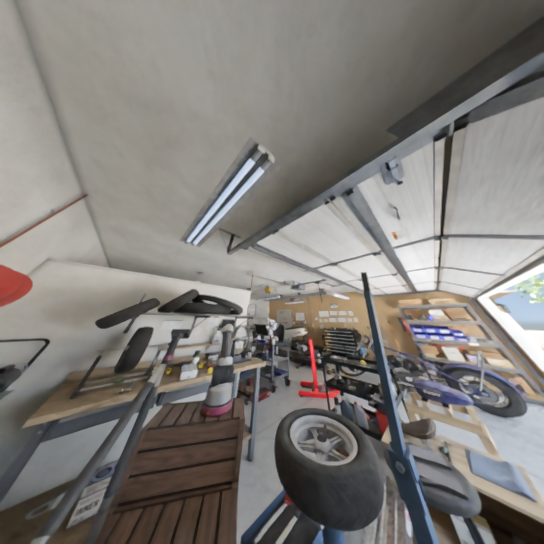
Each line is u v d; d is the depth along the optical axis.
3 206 0.756
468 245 1.301
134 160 0.935
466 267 1.757
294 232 1.279
